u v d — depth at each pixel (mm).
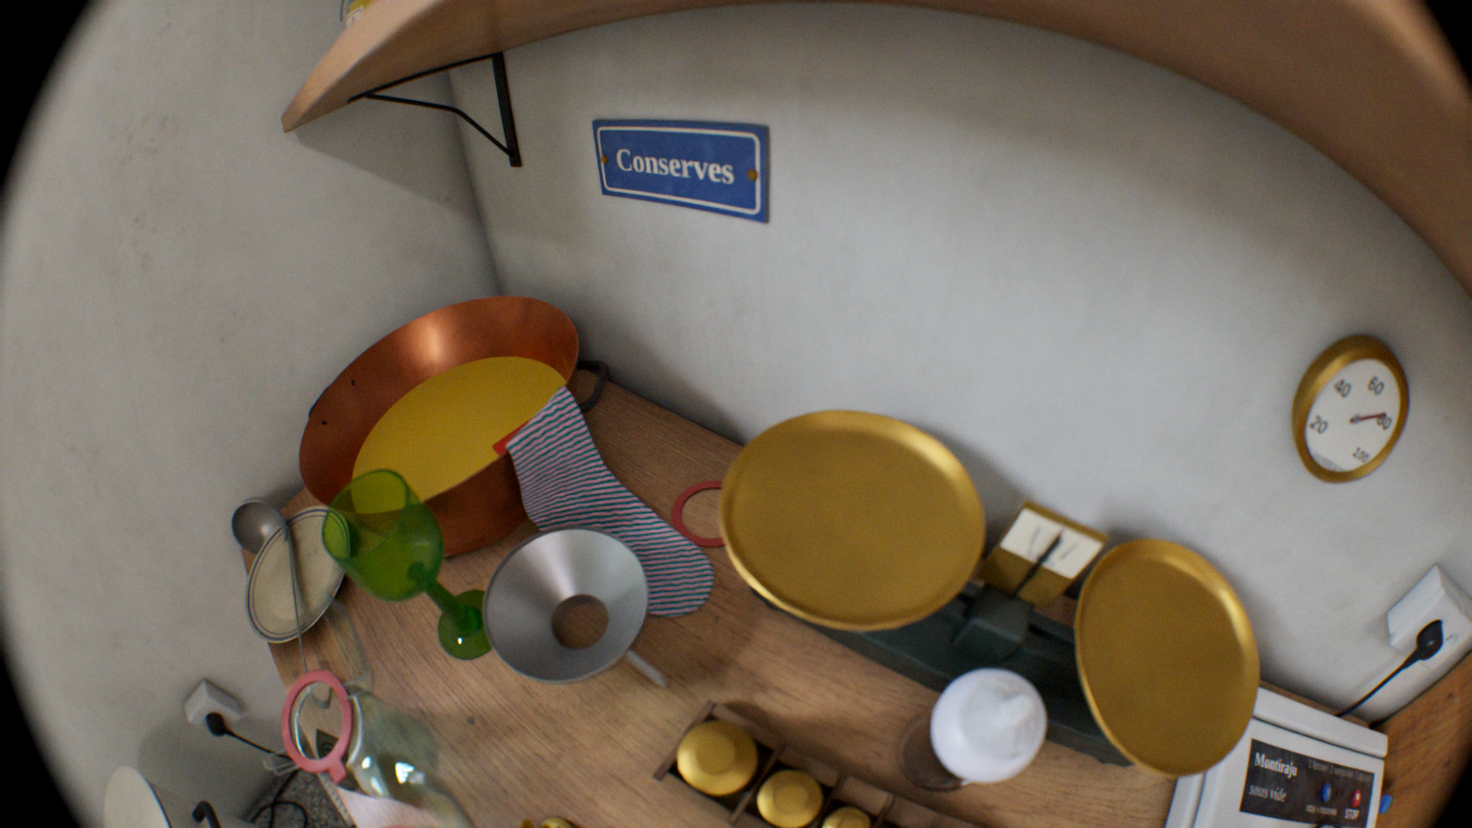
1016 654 318
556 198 502
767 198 360
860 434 386
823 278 380
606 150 413
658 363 581
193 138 203
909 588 292
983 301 313
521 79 412
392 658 347
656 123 365
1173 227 202
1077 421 317
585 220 498
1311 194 124
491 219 610
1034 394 329
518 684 349
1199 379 237
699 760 248
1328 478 173
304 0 232
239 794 346
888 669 365
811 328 418
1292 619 243
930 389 384
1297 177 126
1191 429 258
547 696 344
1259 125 129
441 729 307
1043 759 289
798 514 341
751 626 399
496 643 319
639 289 518
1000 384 342
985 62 213
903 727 327
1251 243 170
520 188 529
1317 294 149
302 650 303
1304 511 209
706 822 276
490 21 160
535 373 592
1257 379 206
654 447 554
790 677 364
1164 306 232
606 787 292
